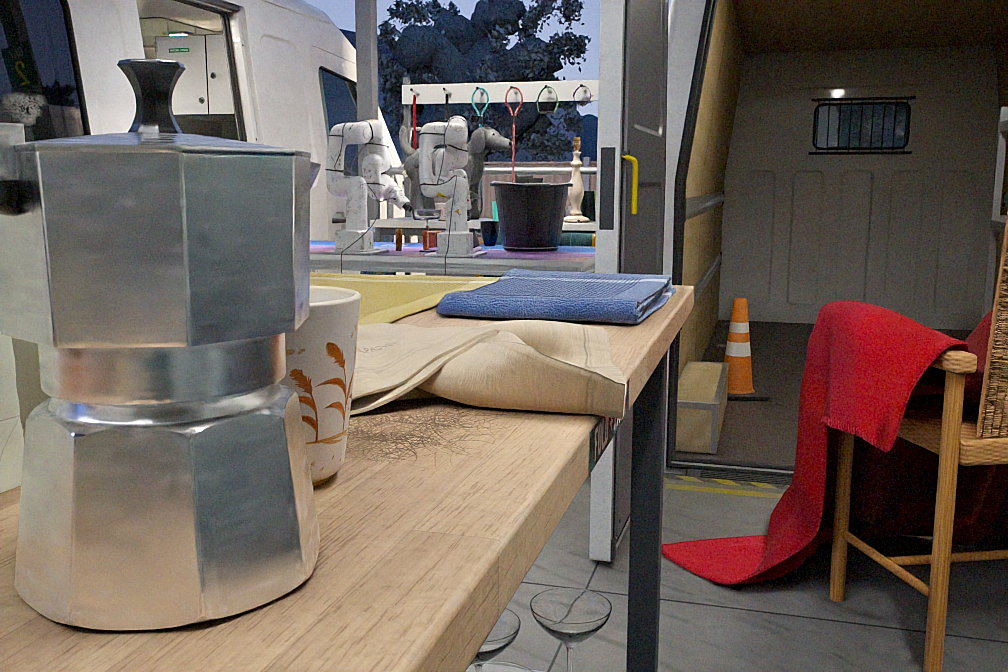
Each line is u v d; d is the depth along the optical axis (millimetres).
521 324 692
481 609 347
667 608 2259
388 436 524
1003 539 2708
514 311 947
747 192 6788
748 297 6895
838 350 2116
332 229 5585
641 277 1175
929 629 1929
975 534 2643
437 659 300
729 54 5075
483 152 4765
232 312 295
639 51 2519
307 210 339
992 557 2140
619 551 2604
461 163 3660
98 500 293
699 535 2724
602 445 592
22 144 277
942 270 6514
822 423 2161
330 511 405
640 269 2733
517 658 2021
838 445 2257
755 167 6738
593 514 2476
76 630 299
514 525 393
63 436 297
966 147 6352
